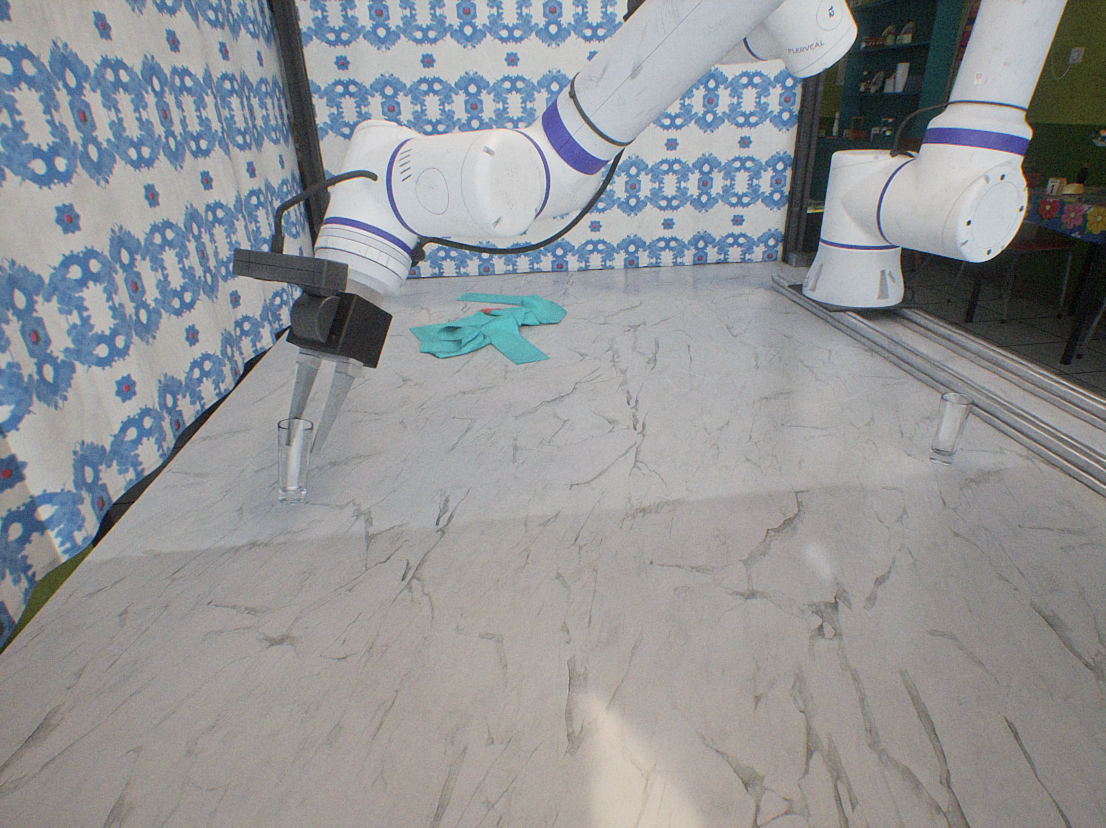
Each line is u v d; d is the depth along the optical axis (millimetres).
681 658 526
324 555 658
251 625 570
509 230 617
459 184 587
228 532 697
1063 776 425
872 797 416
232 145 1168
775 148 1689
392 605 589
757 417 923
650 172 1688
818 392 997
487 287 1622
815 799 416
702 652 531
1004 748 445
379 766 444
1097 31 3664
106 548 676
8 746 463
